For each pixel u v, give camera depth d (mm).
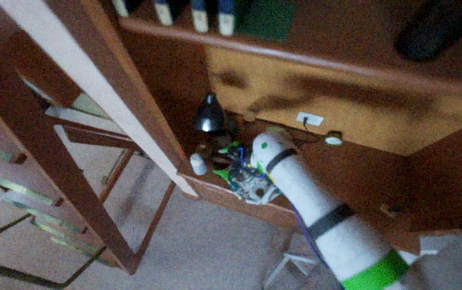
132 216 1688
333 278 817
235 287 1443
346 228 392
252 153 723
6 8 362
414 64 319
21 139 524
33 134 548
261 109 1090
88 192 791
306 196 458
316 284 810
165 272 1500
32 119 535
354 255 367
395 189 959
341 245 384
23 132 524
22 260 1569
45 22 360
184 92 794
